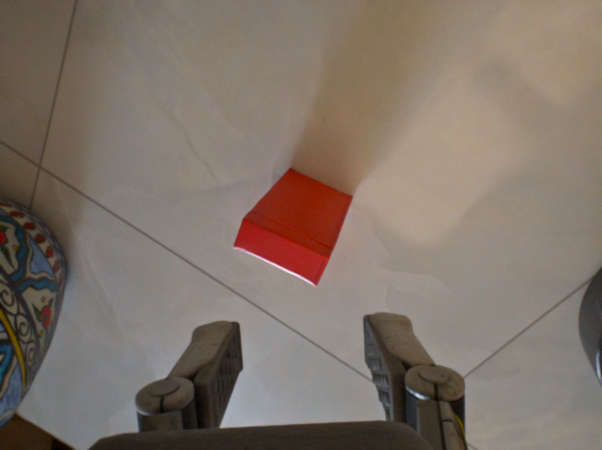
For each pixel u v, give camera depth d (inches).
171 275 18.20
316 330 17.47
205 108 14.43
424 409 3.12
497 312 14.97
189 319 19.10
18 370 14.65
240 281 17.37
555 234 13.27
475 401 16.95
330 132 13.68
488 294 14.76
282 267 11.28
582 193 12.55
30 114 16.40
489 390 16.54
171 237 17.29
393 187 13.94
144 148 15.75
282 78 13.32
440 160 13.17
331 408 19.24
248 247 11.25
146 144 15.66
